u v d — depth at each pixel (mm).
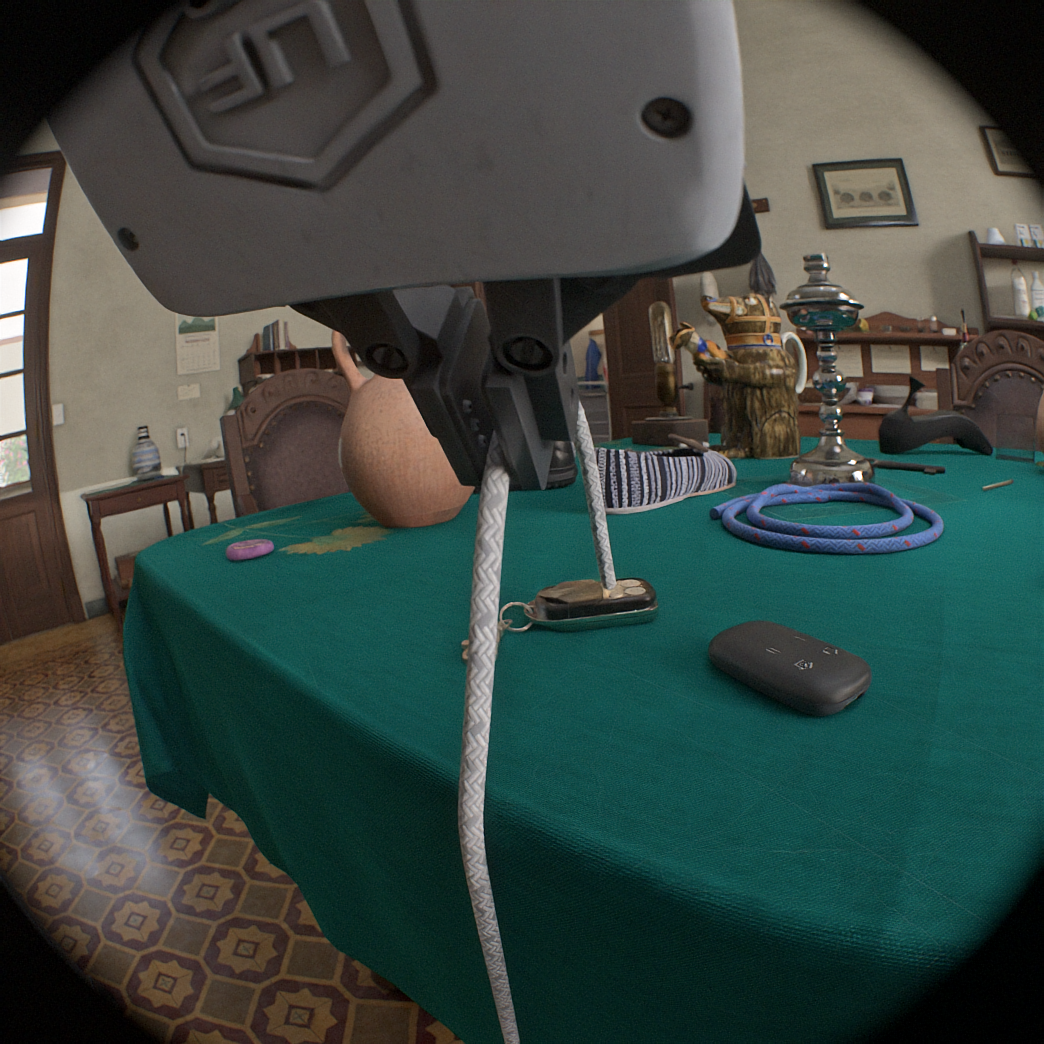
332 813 231
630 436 2850
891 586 246
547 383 115
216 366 3087
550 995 141
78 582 2516
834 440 493
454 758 157
